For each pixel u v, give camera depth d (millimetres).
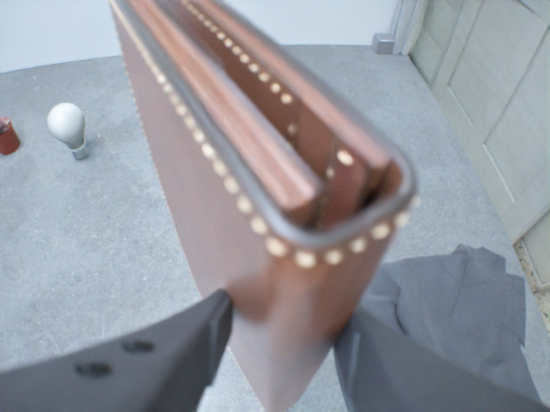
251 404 378
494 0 1225
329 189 56
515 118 1220
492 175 1374
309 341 69
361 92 712
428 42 1981
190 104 51
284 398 130
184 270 473
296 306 51
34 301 430
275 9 732
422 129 656
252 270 55
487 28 1304
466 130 1537
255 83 65
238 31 67
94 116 644
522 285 469
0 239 480
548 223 1196
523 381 379
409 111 685
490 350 391
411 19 737
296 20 758
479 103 1438
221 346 78
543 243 1224
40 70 738
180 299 449
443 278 459
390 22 778
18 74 731
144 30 65
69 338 406
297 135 59
